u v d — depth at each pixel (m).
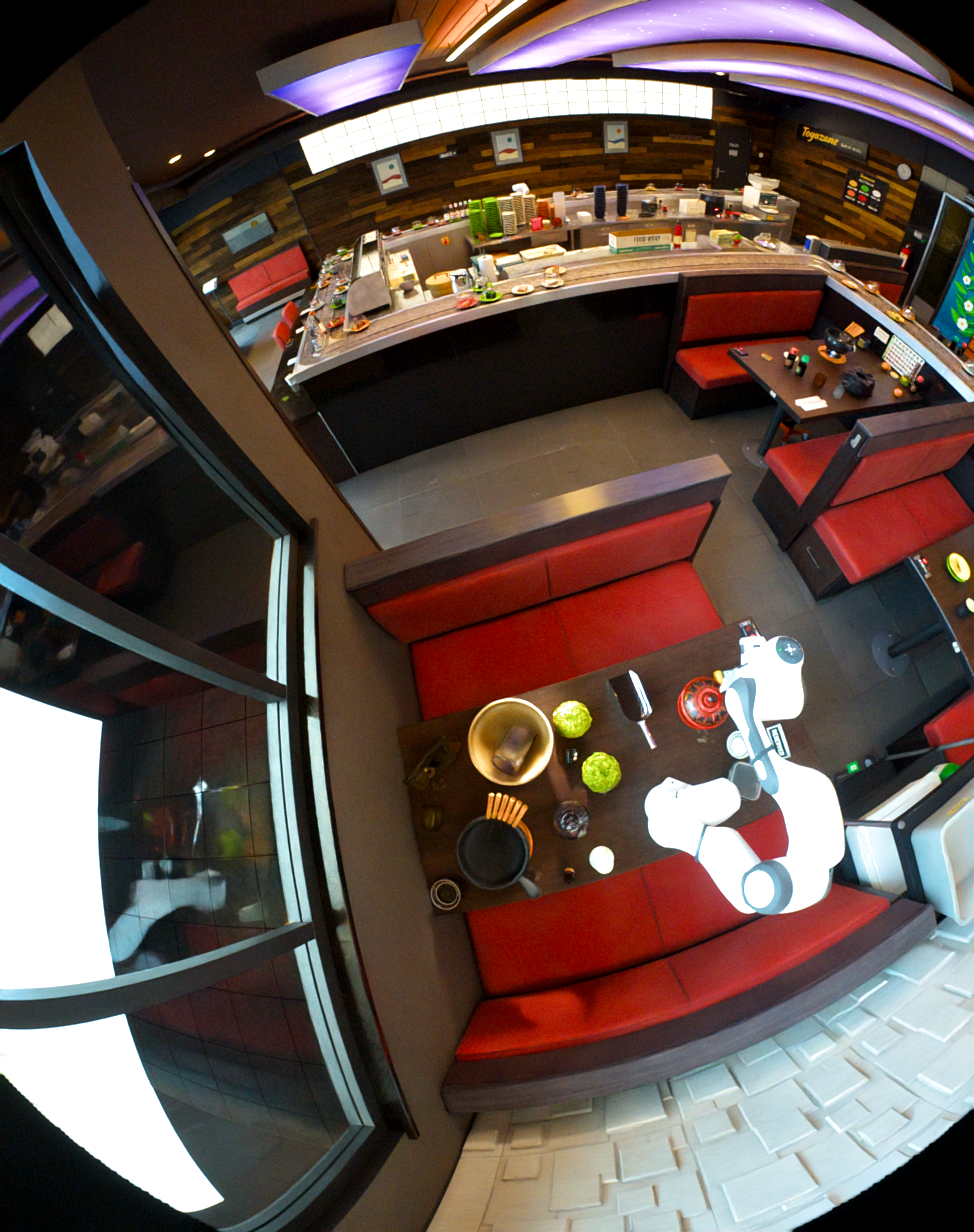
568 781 1.261
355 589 1.375
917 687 1.714
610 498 1.344
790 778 0.602
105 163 0.301
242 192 4.099
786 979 0.683
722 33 0.619
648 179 4.689
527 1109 0.654
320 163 3.596
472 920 1.312
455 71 2.758
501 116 3.558
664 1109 0.519
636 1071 0.583
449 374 2.615
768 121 3.412
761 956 0.817
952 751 1.174
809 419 1.831
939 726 1.248
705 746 1.231
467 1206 0.268
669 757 1.238
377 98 2.724
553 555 1.471
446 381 2.660
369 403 2.640
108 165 0.312
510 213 3.196
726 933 1.137
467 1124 0.594
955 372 1.479
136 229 0.466
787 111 3.002
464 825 1.244
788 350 2.117
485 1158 0.456
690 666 1.363
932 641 1.799
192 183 2.810
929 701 1.657
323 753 0.869
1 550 0.281
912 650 1.814
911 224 2.607
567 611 1.842
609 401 3.116
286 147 3.226
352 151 3.585
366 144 3.550
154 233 0.529
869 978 0.545
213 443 0.825
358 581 1.356
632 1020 0.762
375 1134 0.387
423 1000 0.808
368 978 0.664
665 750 1.251
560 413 3.127
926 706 1.651
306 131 2.855
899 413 1.347
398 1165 0.323
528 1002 1.007
